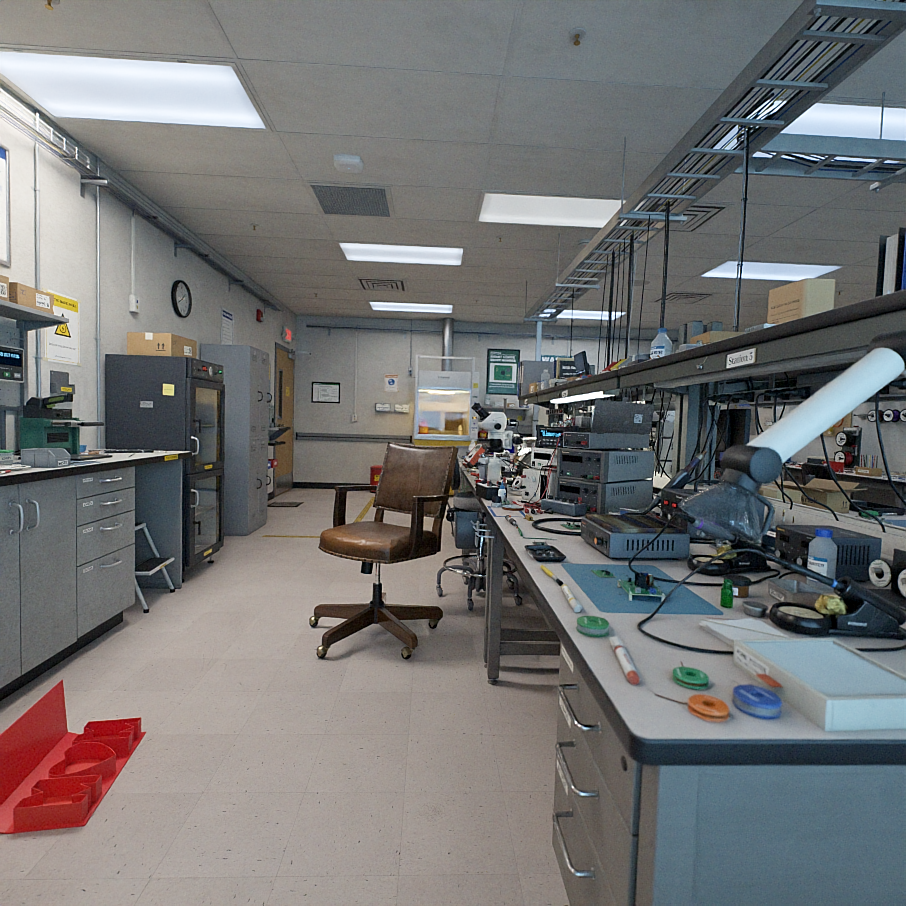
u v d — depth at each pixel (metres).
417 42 2.280
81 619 2.470
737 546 1.272
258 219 4.397
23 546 2.102
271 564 4.153
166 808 1.559
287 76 2.536
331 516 6.251
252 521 5.216
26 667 2.136
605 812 0.793
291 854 1.409
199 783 1.668
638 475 2.144
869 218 3.988
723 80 2.466
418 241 4.815
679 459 2.456
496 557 2.323
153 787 1.644
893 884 0.716
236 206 4.138
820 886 0.711
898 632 0.876
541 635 2.519
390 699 2.205
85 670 2.370
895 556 1.142
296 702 2.159
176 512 3.478
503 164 3.332
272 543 4.838
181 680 2.308
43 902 1.250
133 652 2.561
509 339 8.682
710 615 0.971
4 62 2.493
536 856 1.427
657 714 0.630
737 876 0.704
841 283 5.723
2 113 2.578
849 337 1.079
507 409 8.742
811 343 1.187
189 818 1.523
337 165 3.334
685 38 2.208
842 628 0.888
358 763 1.789
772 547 1.534
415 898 1.291
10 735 1.574
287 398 8.050
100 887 1.294
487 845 1.459
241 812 1.552
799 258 4.956
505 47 2.294
